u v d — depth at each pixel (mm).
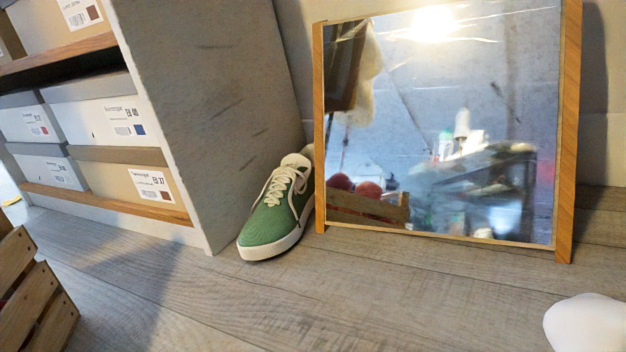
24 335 441
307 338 435
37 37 643
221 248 634
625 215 491
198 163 584
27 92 759
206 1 575
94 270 670
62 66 1089
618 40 478
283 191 631
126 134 626
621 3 459
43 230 880
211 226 614
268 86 704
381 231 584
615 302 318
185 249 665
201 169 590
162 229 698
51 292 512
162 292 571
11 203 1094
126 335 504
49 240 823
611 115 511
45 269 513
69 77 820
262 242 566
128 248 713
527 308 402
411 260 512
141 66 496
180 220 629
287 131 759
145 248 699
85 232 818
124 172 680
